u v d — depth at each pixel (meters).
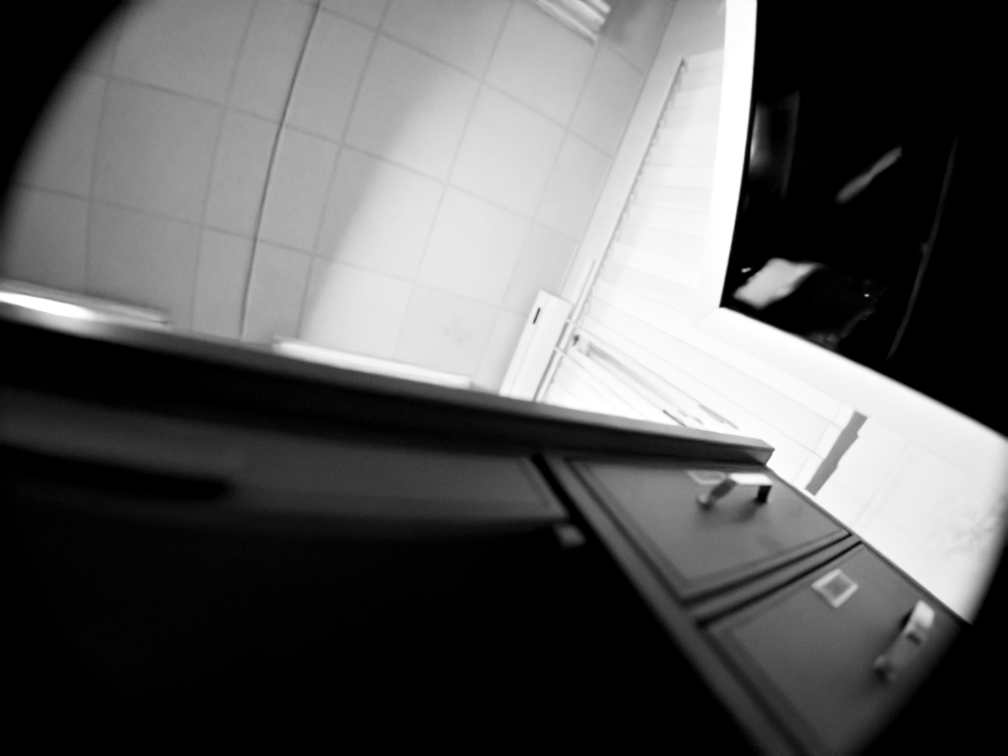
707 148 1.541
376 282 2.106
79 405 0.138
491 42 1.734
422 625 0.223
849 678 0.149
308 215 1.816
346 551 0.172
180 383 0.179
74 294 1.409
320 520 0.154
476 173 2.035
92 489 0.110
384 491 0.182
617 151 2.245
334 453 0.193
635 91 2.120
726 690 0.132
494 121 1.937
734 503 0.322
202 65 1.320
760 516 0.314
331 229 1.890
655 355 1.660
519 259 2.366
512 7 1.677
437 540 0.191
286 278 1.909
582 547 0.210
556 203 2.286
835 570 0.261
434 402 0.244
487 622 0.250
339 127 1.684
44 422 0.099
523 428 0.284
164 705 0.178
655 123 1.849
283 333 2.027
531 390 2.451
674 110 1.742
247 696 0.200
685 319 1.551
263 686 0.200
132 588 0.135
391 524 0.170
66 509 0.110
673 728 0.139
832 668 0.155
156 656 0.158
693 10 1.766
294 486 0.160
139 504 0.119
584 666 0.197
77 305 1.433
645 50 2.013
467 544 0.201
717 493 0.302
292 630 0.184
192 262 1.682
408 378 0.257
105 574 0.127
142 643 0.150
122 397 0.158
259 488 0.150
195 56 1.289
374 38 1.545
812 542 0.299
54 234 1.327
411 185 1.942
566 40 1.848
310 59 1.491
